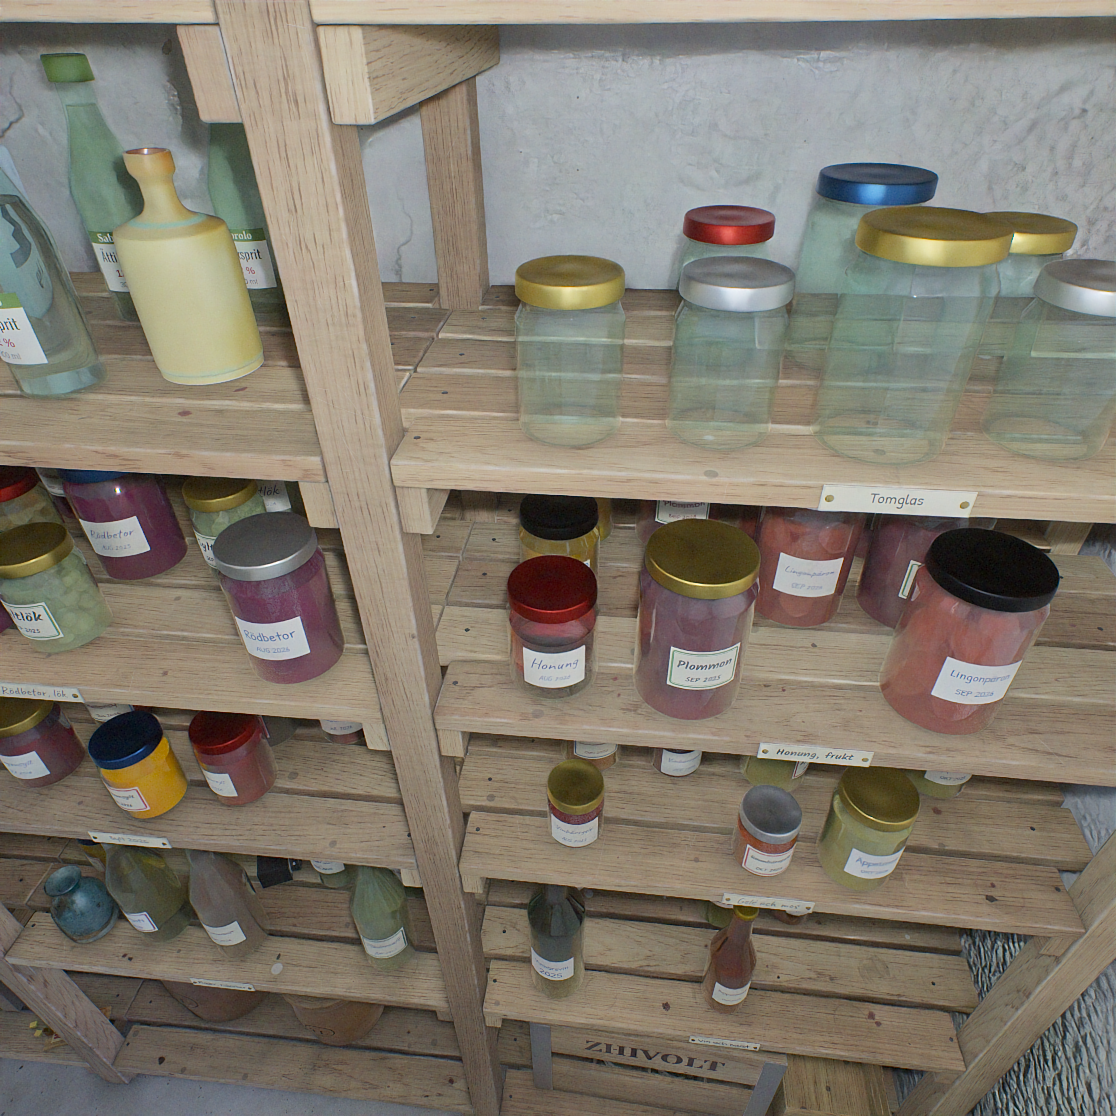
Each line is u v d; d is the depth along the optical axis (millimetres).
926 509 457
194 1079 1305
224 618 732
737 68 653
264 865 1123
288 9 338
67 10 349
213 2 343
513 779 862
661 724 622
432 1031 1344
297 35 344
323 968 1041
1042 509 450
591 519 681
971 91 645
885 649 690
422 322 681
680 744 620
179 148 742
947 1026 979
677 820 818
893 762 605
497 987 1019
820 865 775
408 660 594
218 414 536
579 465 475
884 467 469
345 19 338
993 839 798
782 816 735
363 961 1048
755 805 745
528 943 1065
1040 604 526
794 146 684
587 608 593
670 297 731
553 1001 1004
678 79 663
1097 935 724
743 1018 987
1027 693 647
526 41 658
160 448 497
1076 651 687
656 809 829
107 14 348
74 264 827
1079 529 822
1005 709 633
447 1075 1290
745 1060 1082
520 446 495
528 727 629
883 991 1012
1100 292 413
